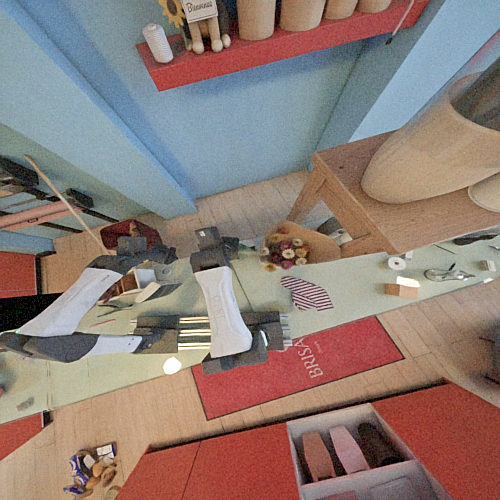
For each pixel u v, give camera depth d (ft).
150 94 2.773
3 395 2.088
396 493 2.604
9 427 3.746
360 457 3.098
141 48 2.157
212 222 5.958
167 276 2.431
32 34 1.667
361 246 0.883
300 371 4.383
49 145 2.579
